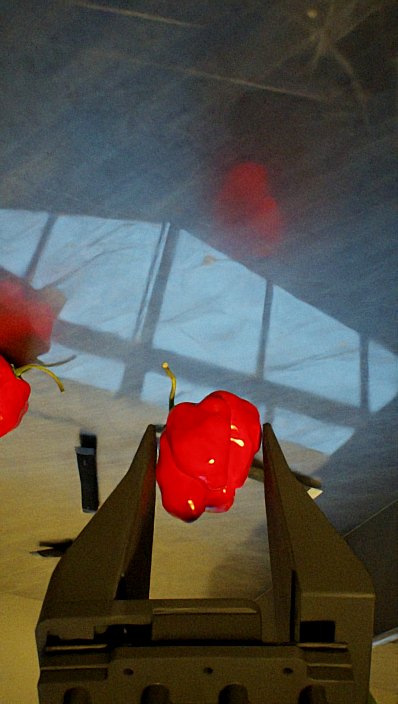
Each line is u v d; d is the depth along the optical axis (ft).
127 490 0.737
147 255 0.886
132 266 0.908
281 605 0.729
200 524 1.611
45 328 1.059
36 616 2.443
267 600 1.881
